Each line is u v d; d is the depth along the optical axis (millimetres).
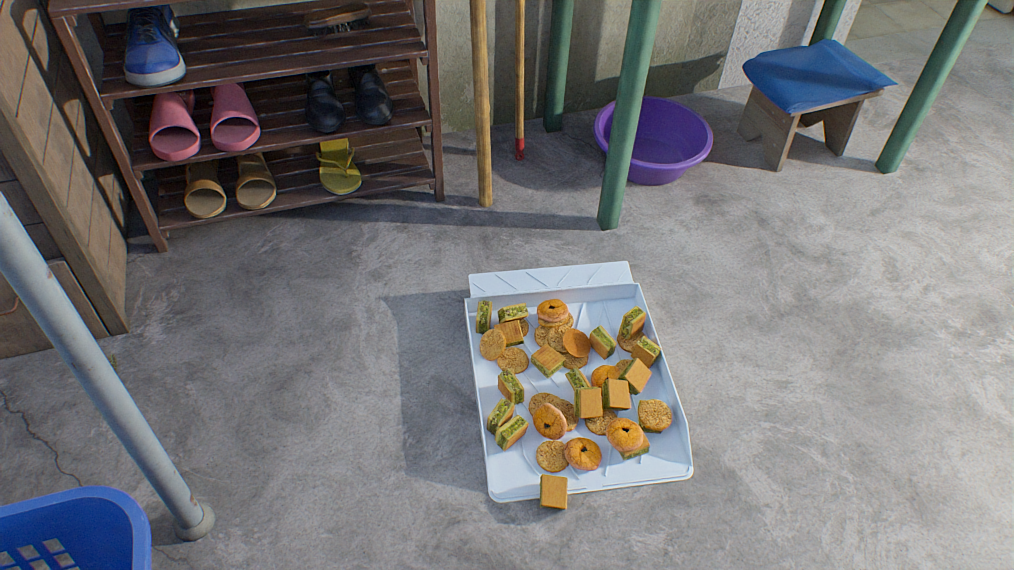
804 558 1328
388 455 1434
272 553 1300
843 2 2119
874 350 1649
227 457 1419
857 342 1662
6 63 1244
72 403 1485
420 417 1492
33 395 1495
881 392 1574
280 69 1526
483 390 1537
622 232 1871
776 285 1769
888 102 2305
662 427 1450
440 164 1832
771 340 1657
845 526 1371
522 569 1297
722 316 1699
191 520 1287
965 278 1808
